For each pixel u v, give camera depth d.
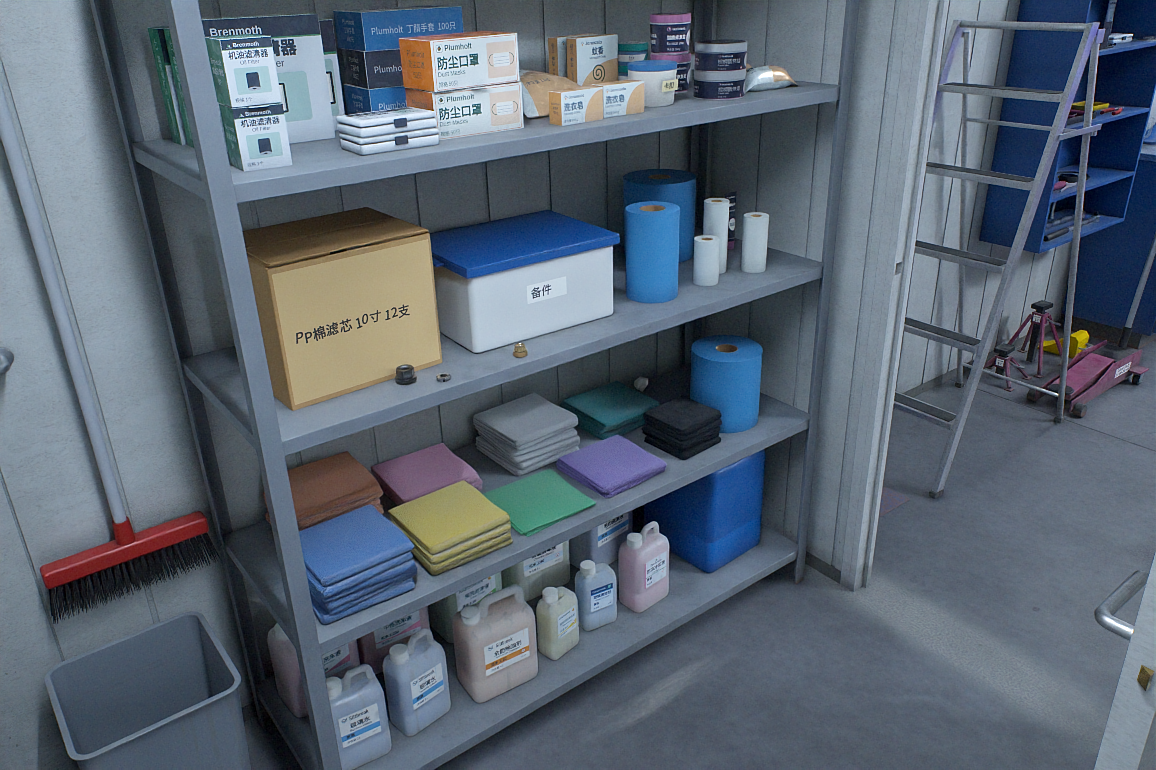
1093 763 2.127
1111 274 4.235
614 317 2.039
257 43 1.395
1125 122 3.848
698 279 2.216
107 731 2.010
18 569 1.856
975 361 3.036
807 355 2.589
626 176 2.386
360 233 1.698
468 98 1.662
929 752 2.163
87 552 1.887
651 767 2.142
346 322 1.667
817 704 2.307
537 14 2.171
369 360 1.723
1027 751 2.161
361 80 1.804
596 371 2.671
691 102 1.989
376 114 1.582
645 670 2.430
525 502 2.141
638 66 1.915
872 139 2.229
